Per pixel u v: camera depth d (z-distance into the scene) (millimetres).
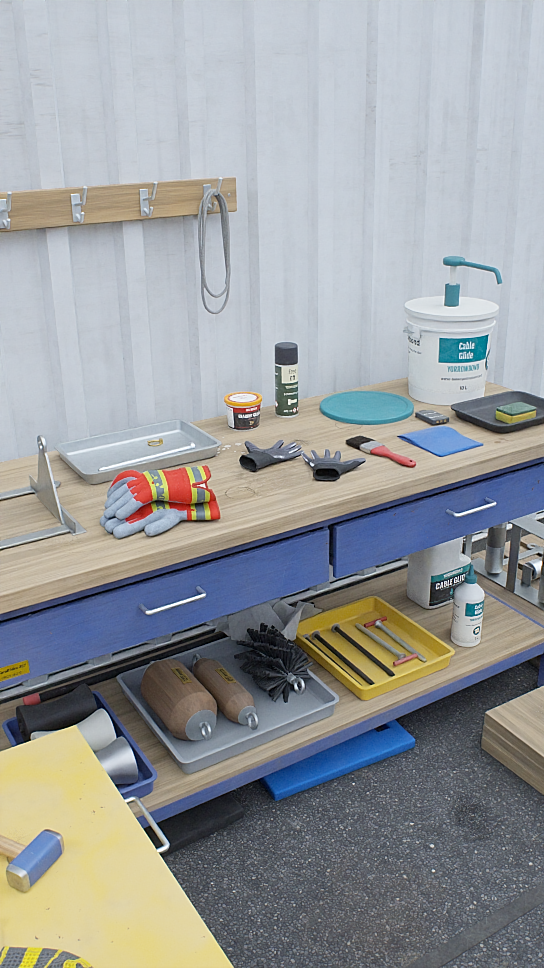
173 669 2263
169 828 2195
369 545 2083
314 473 2035
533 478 2321
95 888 1377
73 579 1660
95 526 1844
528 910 1980
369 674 2456
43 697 2358
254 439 2304
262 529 1859
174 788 2061
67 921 1320
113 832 1485
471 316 2411
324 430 2359
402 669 2475
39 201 2094
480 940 1911
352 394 2603
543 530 2869
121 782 2035
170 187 2254
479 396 2558
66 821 1509
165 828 2195
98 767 1634
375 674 2456
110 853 1443
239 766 2128
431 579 2724
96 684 2440
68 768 1632
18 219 2082
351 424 2399
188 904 1347
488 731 2460
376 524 2072
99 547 1756
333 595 2862
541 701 2501
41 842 1411
